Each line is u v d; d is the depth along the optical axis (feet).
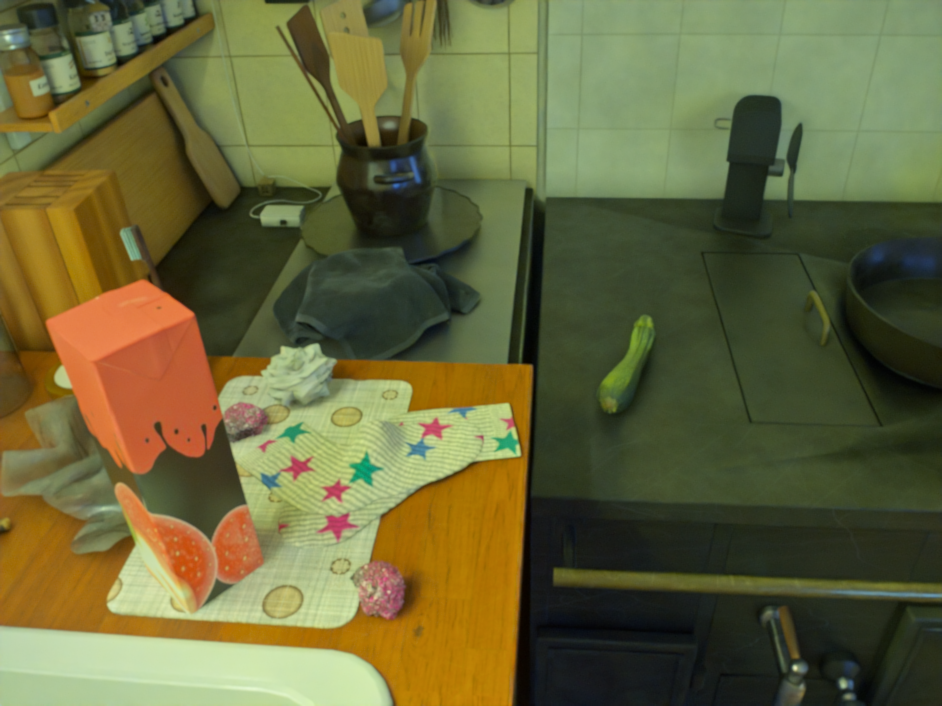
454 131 4.387
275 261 3.909
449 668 1.793
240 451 2.401
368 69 3.178
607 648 3.088
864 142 4.222
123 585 1.999
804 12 3.881
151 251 3.855
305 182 4.638
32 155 3.260
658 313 3.516
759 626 3.049
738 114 3.817
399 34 4.112
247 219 4.310
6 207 2.603
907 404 2.956
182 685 1.759
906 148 4.219
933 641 2.908
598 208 4.404
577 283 3.747
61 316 1.609
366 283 3.053
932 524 2.556
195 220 4.321
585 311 3.546
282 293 3.279
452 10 4.021
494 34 4.072
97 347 1.514
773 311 3.503
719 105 4.180
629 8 3.943
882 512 2.543
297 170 4.599
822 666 3.102
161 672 1.770
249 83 4.326
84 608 1.951
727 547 2.812
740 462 2.732
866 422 2.881
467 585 1.981
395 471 2.266
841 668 3.061
